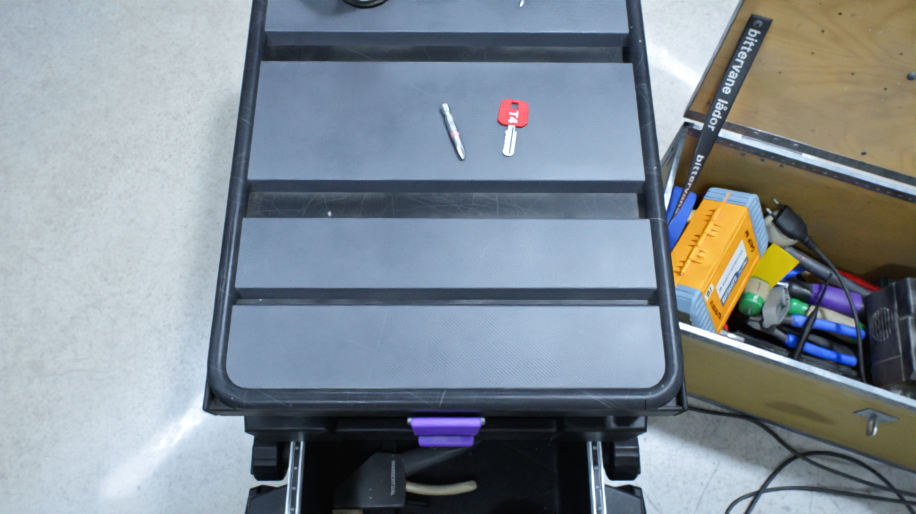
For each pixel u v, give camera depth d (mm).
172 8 1198
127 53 1164
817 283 1026
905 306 855
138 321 1002
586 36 584
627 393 473
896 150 776
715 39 1187
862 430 848
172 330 998
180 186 1079
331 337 487
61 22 1185
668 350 484
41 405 959
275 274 503
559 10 589
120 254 1038
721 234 819
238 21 1190
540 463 894
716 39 1187
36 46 1167
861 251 951
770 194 903
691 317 791
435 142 543
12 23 1183
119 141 1105
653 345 488
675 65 1167
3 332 994
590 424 593
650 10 1207
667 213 840
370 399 469
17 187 1075
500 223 519
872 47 696
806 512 920
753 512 920
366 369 480
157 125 1116
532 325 492
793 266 909
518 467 892
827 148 803
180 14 1193
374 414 489
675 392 475
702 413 964
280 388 475
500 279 504
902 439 827
